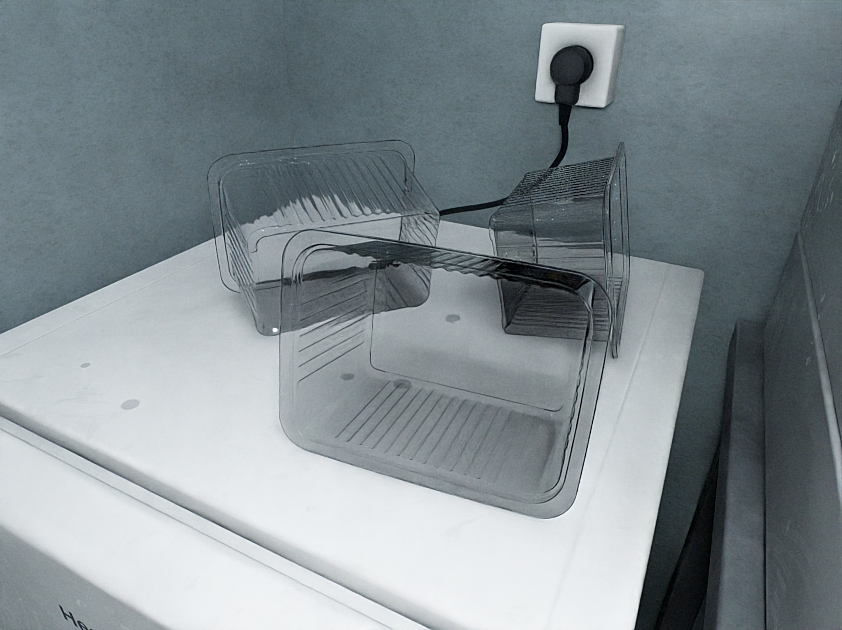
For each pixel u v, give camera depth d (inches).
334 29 29.35
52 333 19.84
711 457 30.04
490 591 11.57
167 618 11.30
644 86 24.16
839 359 12.00
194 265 24.89
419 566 12.05
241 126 29.53
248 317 21.05
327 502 13.52
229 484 13.95
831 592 9.14
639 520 13.19
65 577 12.84
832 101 21.51
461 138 28.80
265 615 11.20
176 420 15.98
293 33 30.50
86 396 16.83
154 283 23.33
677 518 32.61
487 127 27.96
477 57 26.75
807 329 15.57
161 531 12.89
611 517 13.26
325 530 12.82
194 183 27.69
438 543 12.57
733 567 14.42
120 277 25.24
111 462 15.01
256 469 14.41
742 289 25.84
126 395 16.91
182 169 26.87
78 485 14.02
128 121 23.83
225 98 28.16
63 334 19.80
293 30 30.42
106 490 13.96
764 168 23.45
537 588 11.64
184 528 13.05
